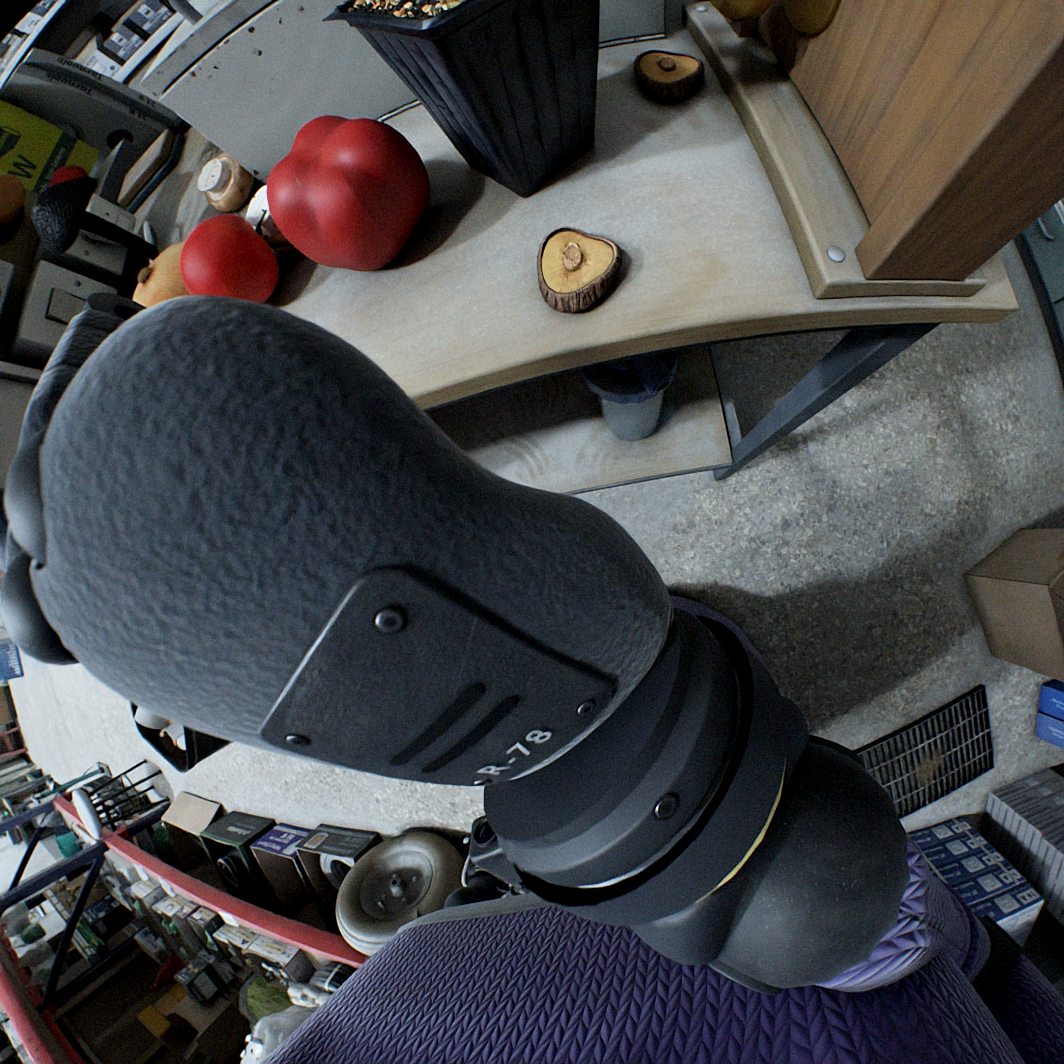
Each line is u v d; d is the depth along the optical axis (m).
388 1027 0.136
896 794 0.865
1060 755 0.759
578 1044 0.110
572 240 0.153
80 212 0.100
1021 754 0.788
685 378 0.684
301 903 1.176
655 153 0.154
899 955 0.073
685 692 0.055
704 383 0.679
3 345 0.120
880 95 0.079
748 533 0.882
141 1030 0.588
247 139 0.144
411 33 0.067
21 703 2.061
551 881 0.053
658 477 0.726
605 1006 0.126
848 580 0.852
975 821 0.825
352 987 0.176
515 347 0.175
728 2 0.076
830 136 0.118
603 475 0.723
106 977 0.737
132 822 1.236
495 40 0.077
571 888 0.060
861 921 0.059
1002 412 0.737
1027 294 0.674
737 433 0.690
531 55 0.090
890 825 0.071
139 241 0.160
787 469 0.855
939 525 0.800
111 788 1.440
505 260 0.171
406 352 0.183
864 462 0.822
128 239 0.151
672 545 0.912
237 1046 0.620
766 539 0.876
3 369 0.119
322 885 1.085
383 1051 0.120
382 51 0.085
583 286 0.155
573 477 0.732
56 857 1.384
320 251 0.148
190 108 0.101
